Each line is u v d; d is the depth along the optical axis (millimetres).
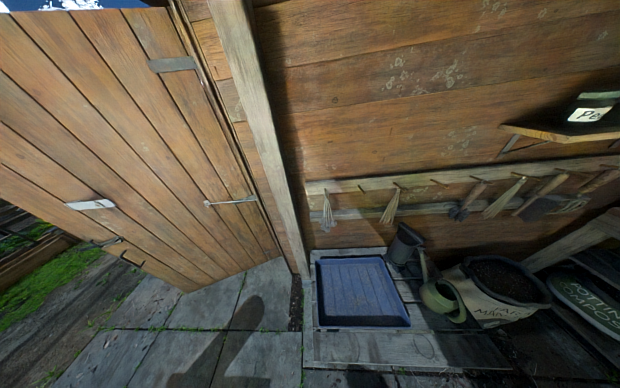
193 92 614
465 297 845
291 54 411
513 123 492
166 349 1080
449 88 450
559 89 447
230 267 1360
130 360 1056
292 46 401
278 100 484
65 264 1822
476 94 461
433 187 697
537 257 940
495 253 1059
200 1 354
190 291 1352
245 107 407
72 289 1566
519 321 959
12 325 1360
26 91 476
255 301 1256
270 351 1000
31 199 624
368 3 352
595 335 798
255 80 367
